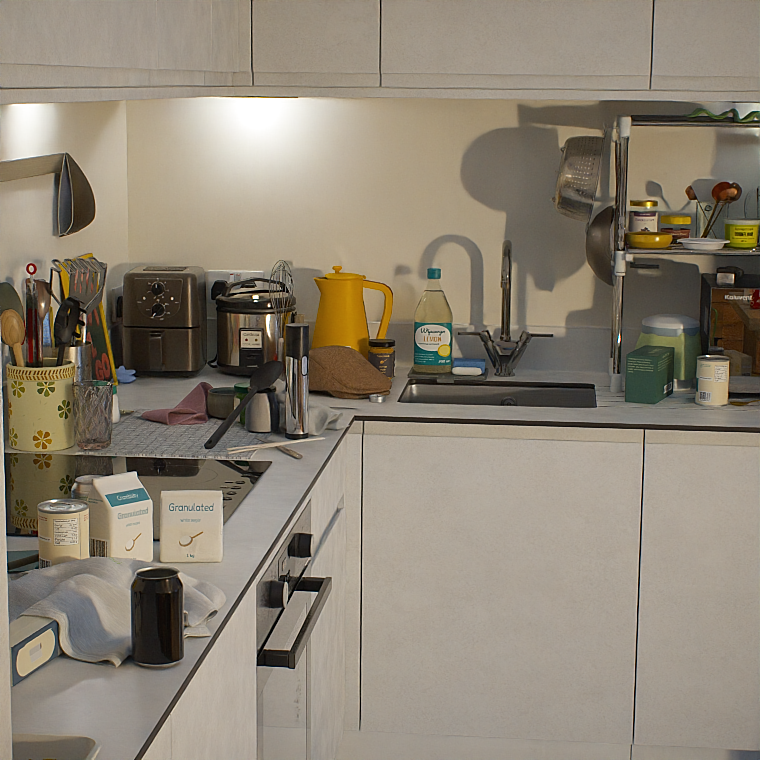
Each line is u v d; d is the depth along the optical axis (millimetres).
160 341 4171
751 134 4273
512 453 3803
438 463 3824
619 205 4048
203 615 2292
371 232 4415
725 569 3796
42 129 3726
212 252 4468
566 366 4408
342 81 4011
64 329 3397
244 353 4237
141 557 2605
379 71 3999
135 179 4457
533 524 3825
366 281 4285
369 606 3897
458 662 3897
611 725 3884
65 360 3475
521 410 3882
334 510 3781
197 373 4261
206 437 3537
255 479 3165
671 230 4194
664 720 3869
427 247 4407
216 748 2430
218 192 4440
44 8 2482
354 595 3897
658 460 3771
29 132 3636
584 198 4049
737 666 3830
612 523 3805
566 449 3788
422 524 3852
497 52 3947
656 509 3790
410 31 3960
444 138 4355
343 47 3983
